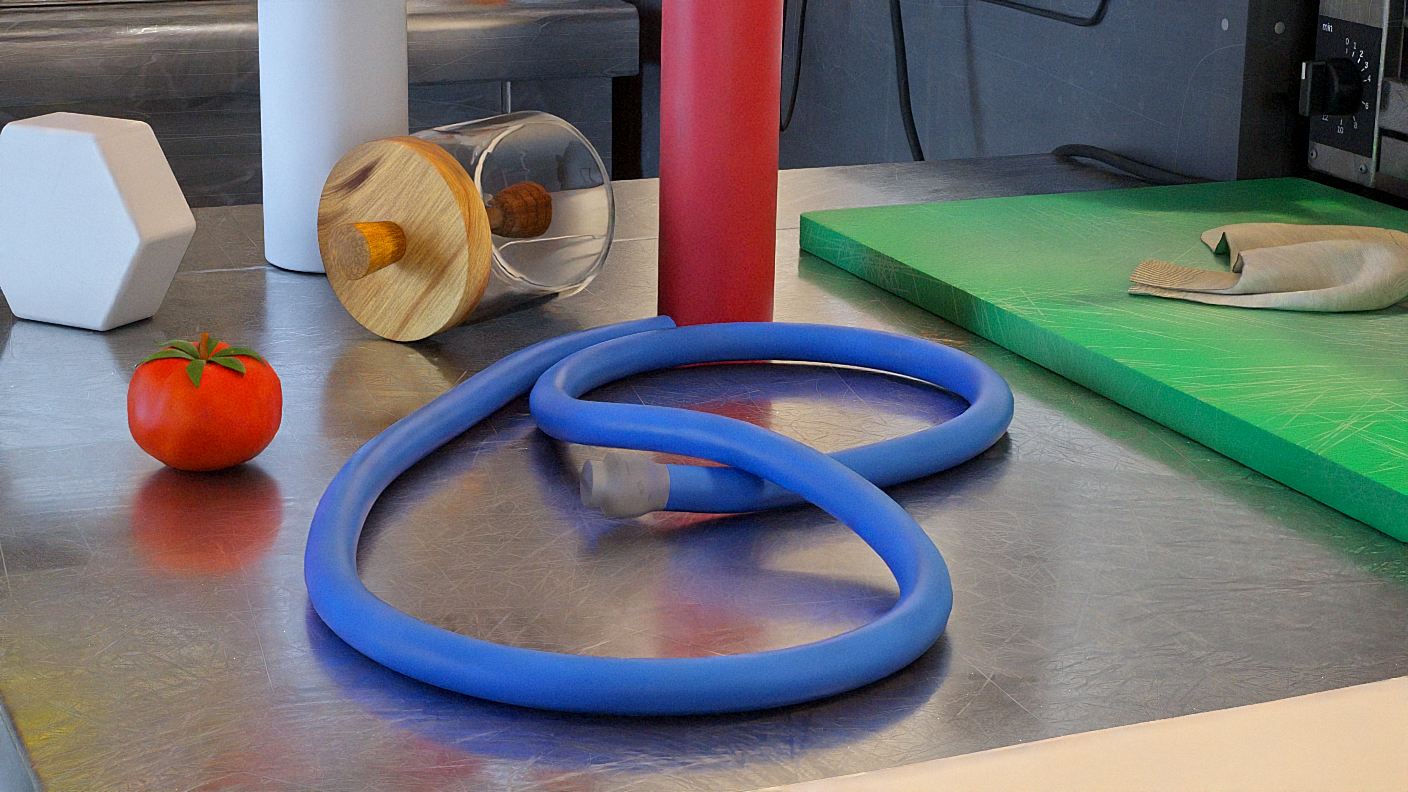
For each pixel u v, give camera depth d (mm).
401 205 1188
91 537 941
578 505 984
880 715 797
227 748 766
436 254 1182
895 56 1823
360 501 940
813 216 1396
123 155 1198
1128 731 746
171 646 842
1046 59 1749
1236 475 1033
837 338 1170
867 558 933
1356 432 1027
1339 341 1161
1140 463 1046
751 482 969
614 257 1378
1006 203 1436
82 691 805
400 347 1198
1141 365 1118
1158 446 1068
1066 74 1728
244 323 1235
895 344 1157
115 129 1202
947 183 1580
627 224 1456
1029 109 1775
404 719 788
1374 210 1433
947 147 1885
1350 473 982
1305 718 757
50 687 808
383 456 986
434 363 1173
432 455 1042
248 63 2198
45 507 973
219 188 2288
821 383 1151
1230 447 1052
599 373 1124
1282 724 752
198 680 815
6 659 829
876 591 900
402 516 969
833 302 1292
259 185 2301
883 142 1976
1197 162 1599
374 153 1191
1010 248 1329
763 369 1172
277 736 774
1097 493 1008
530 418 1093
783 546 944
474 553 931
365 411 1099
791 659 796
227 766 753
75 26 2149
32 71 2132
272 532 950
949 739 780
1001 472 1032
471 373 1158
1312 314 1208
